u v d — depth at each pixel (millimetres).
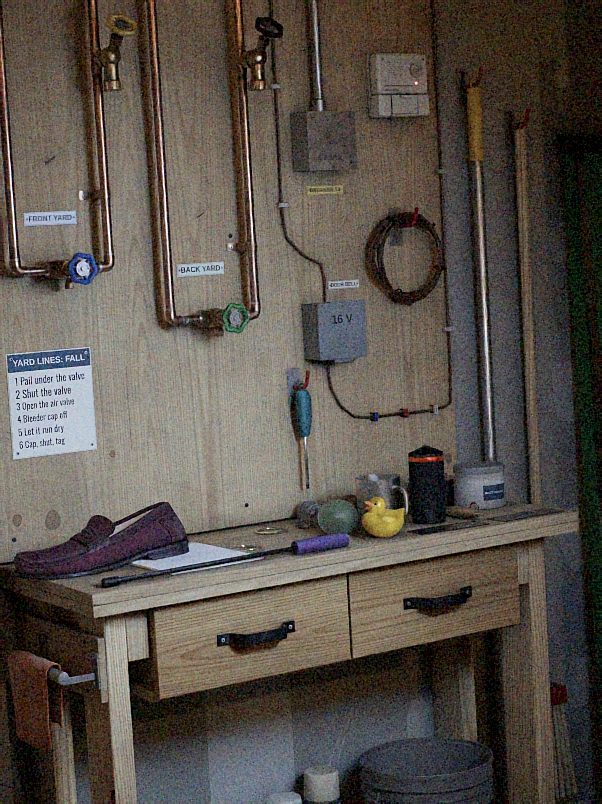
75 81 2968
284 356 3219
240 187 3152
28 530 2961
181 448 3112
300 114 3172
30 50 2922
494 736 3553
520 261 3492
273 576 2823
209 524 3150
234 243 3149
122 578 2713
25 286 2937
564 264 3594
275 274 3200
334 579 2924
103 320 3018
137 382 3059
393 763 3354
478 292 3435
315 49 3192
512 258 3520
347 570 2901
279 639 2829
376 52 3297
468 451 3483
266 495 3212
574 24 3578
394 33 3317
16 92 2912
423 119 3363
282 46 3185
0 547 2935
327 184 3252
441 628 3050
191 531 3131
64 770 2938
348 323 3224
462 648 3383
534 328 3504
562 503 3621
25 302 2938
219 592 2770
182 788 3167
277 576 2827
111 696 2731
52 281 2963
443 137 3413
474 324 3476
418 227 3368
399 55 3283
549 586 3613
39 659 2751
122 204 3027
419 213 3368
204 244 3118
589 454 3553
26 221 2931
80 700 3048
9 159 2862
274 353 3207
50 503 2980
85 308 2998
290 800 3177
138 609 2694
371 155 3302
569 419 3620
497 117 3482
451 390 3422
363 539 2996
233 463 3171
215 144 3120
